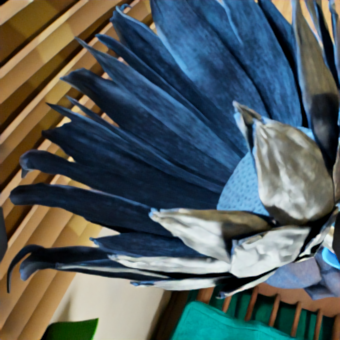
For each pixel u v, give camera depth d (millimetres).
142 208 136
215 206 145
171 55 140
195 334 1025
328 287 1067
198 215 78
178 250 135
